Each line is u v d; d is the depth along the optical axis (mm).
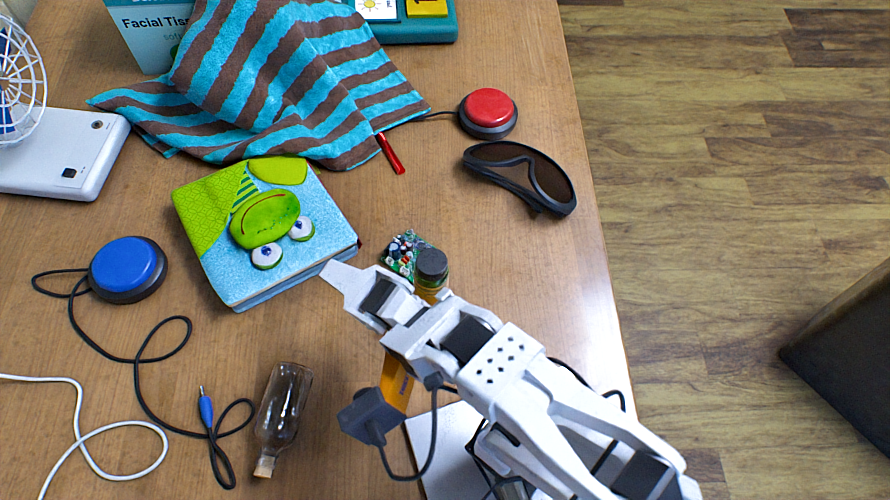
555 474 334
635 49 1925
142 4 667
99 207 652
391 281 434
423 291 544
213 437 527
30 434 528
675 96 1826
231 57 644
